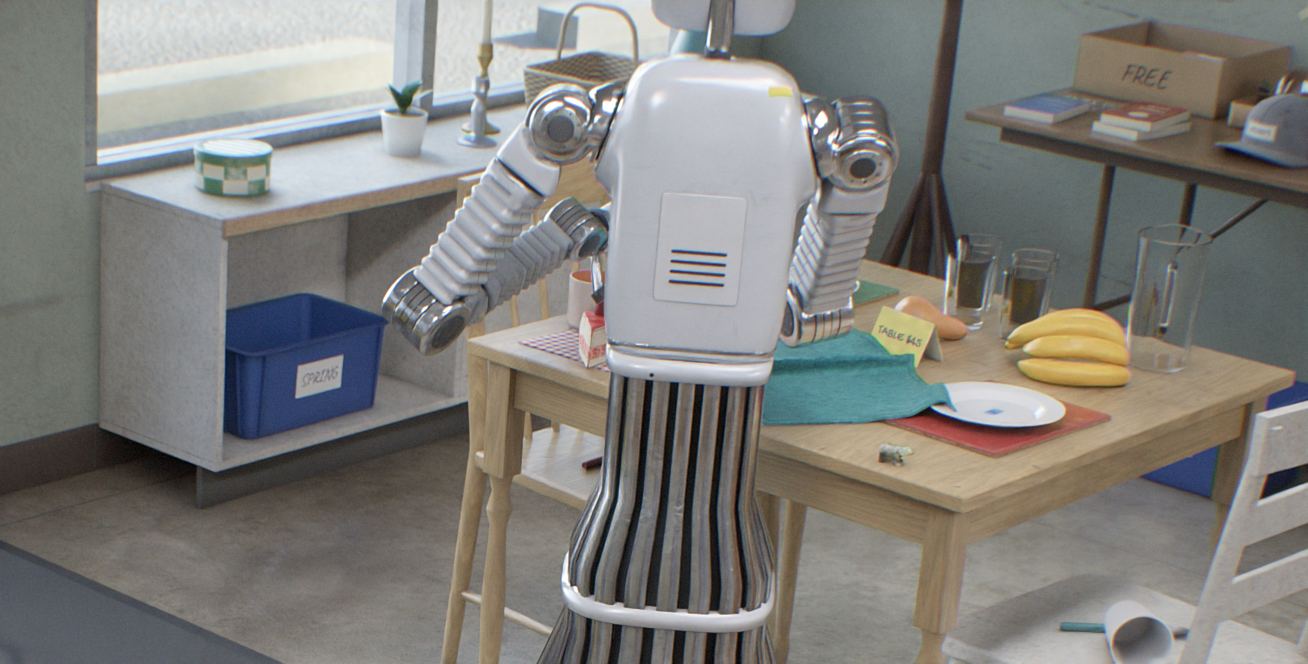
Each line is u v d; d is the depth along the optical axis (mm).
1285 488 6372
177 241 5727
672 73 3747
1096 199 6774
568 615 3999
